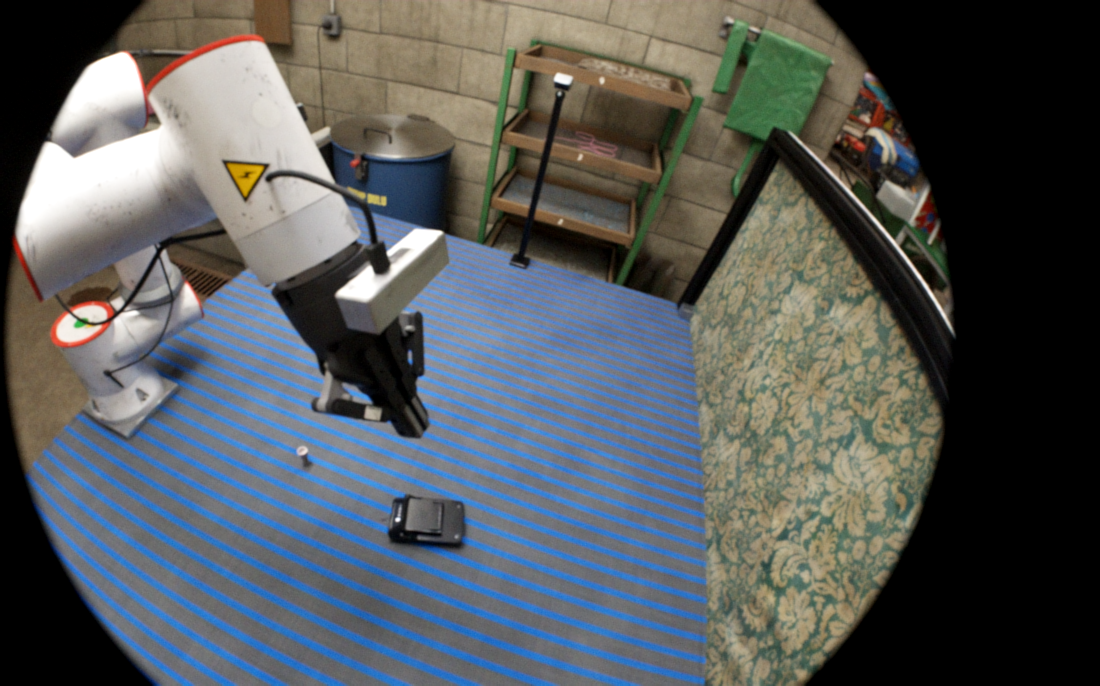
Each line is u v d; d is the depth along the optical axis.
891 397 0.439
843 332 0.569
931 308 0.386
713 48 1.508
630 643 0.624
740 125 1.564
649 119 1.766
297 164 0.240
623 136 1.810
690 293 1.255
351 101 2.120
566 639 0.620
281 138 0.231
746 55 1.439
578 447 0.889
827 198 0.649
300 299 0.268
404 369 0.344
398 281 0.245
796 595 0.481
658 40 1.557
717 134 1.712
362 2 1.777
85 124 0.438
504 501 0.779
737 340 0.920
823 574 0.450
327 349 0.290
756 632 0.525
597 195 2.022
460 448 0.848
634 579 0.702
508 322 1.151
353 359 0.307
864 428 0.471
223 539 0.651
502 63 1.799
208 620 0.560
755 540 0.619
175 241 0.306
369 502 0.741
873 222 0.540
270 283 0.264
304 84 2.125
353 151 1.620
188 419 0.799
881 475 0.416
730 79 1.466
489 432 0.885
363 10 1.800
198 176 0.230
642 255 2.158
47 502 0.612
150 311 0.708
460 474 0.807
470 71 1.861
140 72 2.330
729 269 1.084
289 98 0.242
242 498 0.707
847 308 0.573
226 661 0.526
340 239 0.266
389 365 0.338
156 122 2.079
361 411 0.310
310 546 0.670
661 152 1.810
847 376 0.534
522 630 0.624
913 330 0.389
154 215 0.266
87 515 0.623
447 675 0.565
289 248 0.249
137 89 0.476
